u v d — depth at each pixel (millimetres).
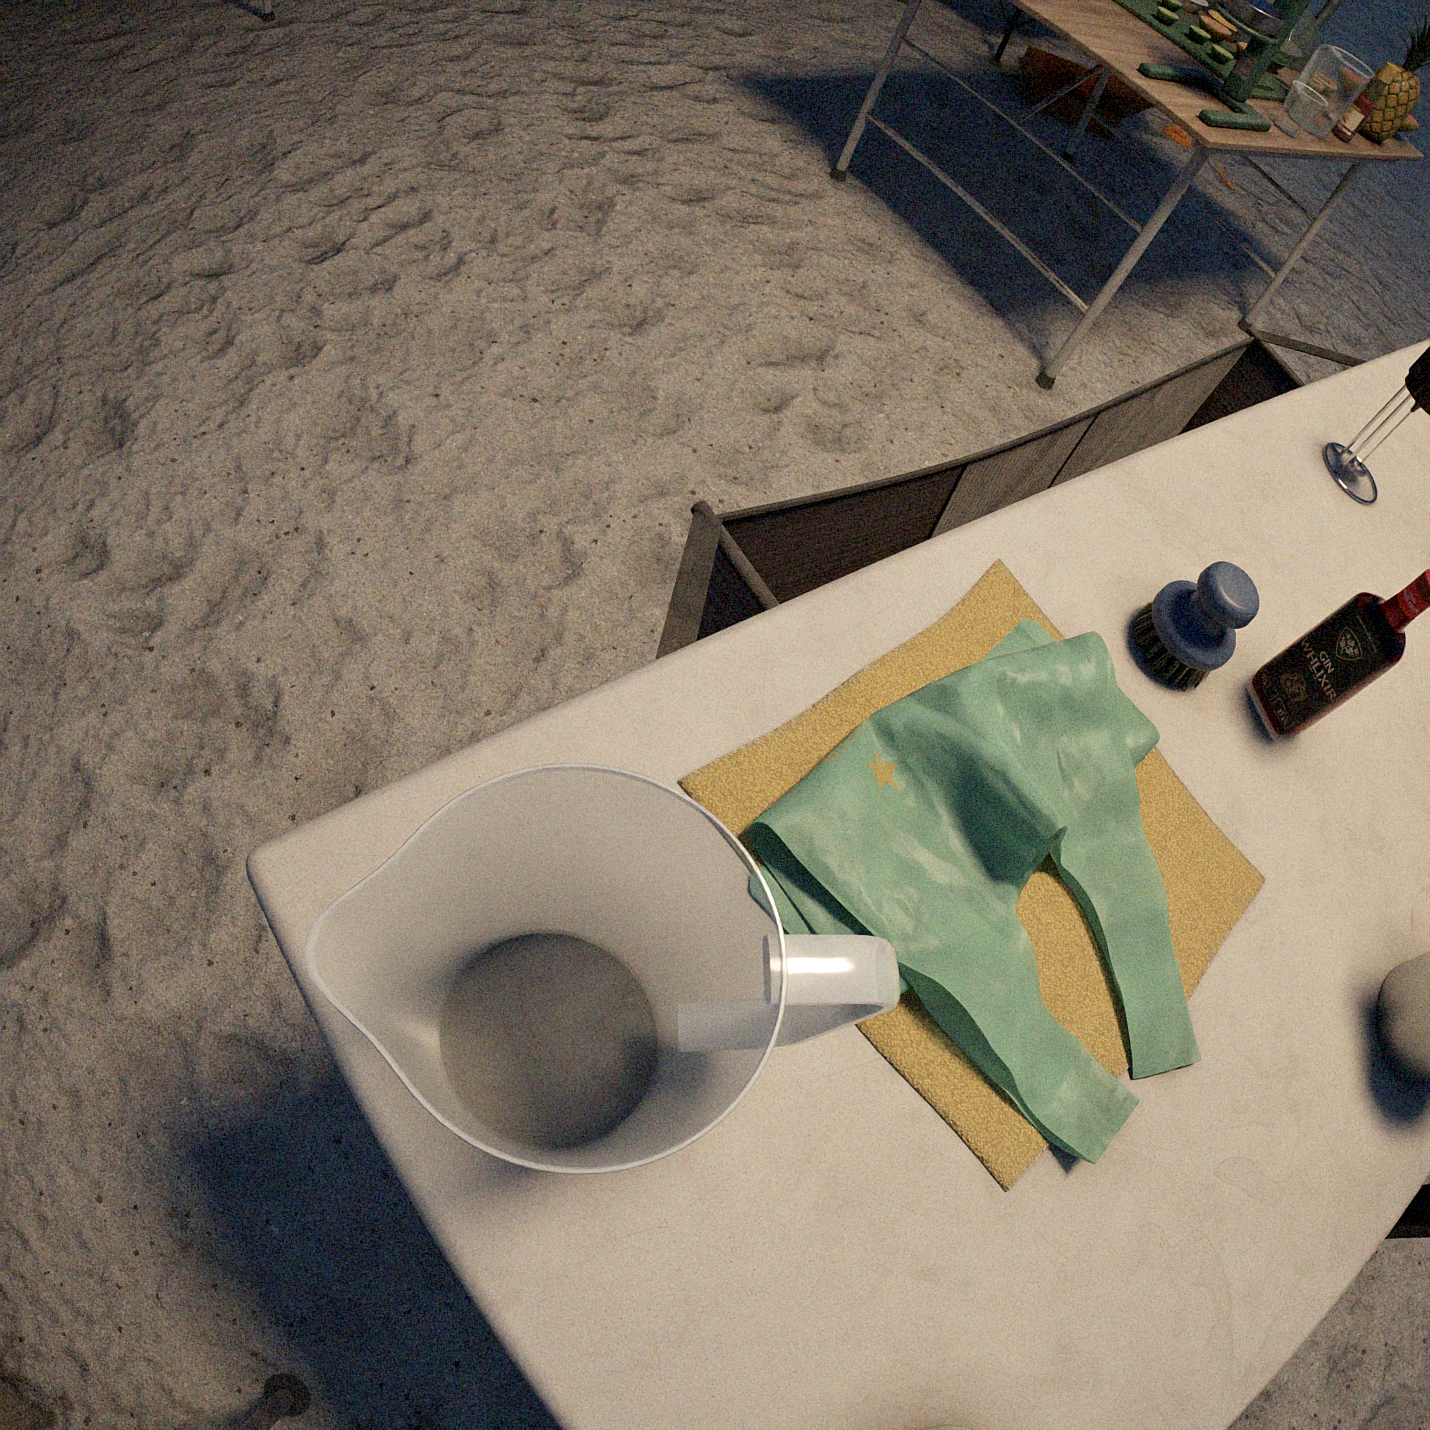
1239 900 556
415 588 1378
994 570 624
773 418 1645
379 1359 950
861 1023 483
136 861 1138
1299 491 747
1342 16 4987
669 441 1579
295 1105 1061
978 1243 445
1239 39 1095
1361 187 3119
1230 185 2612
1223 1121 494
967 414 1749
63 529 1309
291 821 1205
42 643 1228
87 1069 1015
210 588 1317
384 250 1672
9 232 1569
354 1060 431
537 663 1364
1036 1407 408
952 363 1806
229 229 1644
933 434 1706
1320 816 599
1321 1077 516
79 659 1231
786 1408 395
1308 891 571
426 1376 952
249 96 1874
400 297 1622
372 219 1708
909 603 600
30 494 1322
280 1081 1069
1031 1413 407
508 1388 965
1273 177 2804
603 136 1954
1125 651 620
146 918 1112
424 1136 423
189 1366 887
